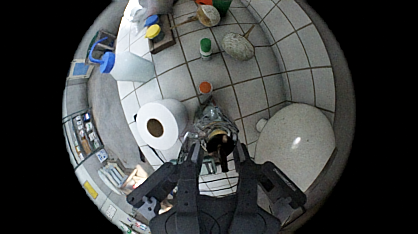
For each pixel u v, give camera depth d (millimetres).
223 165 55
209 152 81
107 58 70
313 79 110
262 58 225
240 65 232
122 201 677
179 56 225
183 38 211
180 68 233
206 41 149
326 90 76
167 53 221
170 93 248
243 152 84
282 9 64
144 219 471
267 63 228
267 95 251
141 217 489
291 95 218
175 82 241
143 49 211
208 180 323
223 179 317
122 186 765
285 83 229
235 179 326
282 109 128
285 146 84
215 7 144
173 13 180
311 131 62
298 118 86
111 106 1087
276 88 245
